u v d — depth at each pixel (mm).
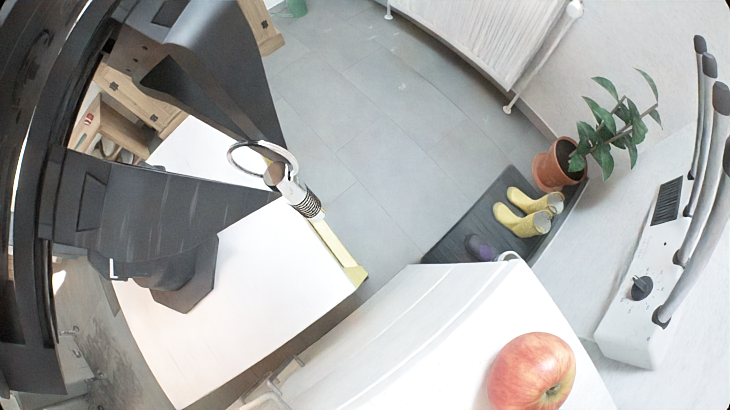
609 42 475
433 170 1072
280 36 1202
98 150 908
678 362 110
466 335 165
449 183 1057
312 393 266
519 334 162
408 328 257
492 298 170
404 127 1121
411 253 1003
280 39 1221
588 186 936
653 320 181
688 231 158
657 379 133
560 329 159
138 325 352
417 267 635
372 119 1136
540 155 1062
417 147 1098
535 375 106
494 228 1002
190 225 56
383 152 1098
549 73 825
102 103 826
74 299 985
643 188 493
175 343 345
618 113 553
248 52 59
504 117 1119
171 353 340
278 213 390
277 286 365
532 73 833
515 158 1071
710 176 94
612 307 298
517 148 1082
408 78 1182
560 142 880
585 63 632
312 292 362
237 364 338
